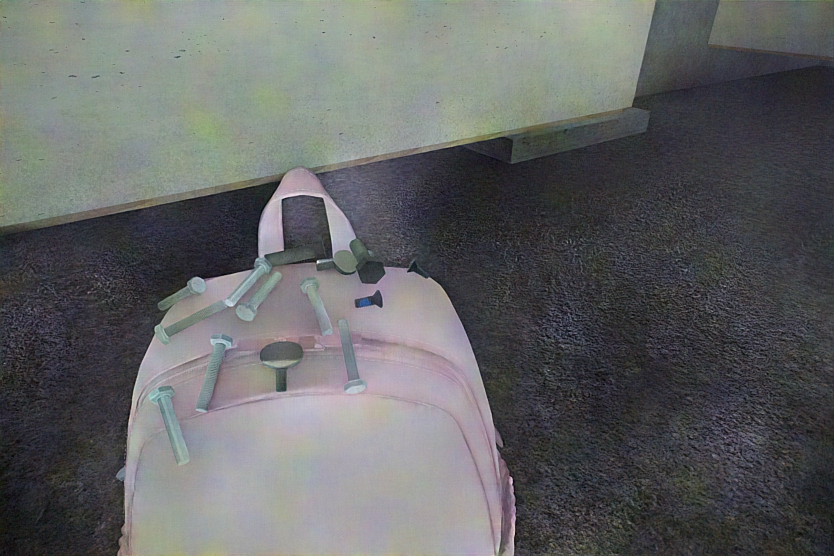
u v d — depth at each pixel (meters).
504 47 1.063
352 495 0.308
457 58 1.003
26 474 0.642
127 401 0.754
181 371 0.285
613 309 0.998
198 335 0.297
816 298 1.051
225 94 0.772
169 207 1.381
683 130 2.250
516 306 0.999
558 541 0.581
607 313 0.985
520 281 1.083
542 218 1.375
